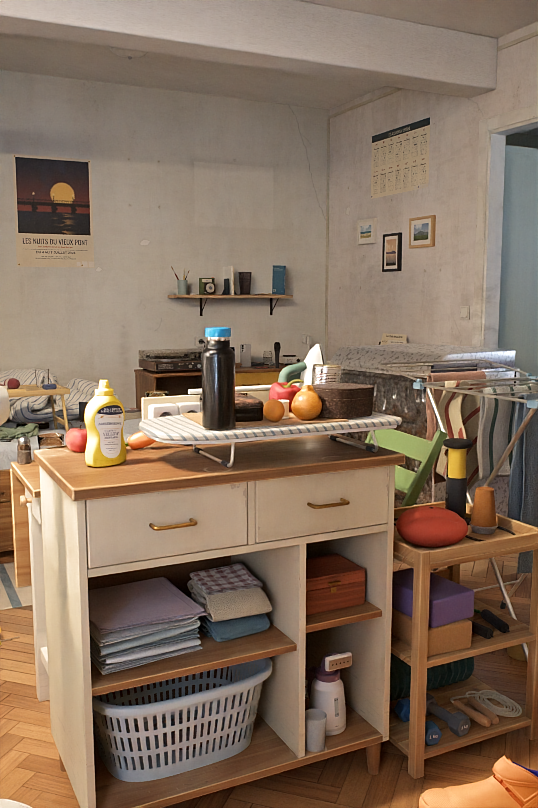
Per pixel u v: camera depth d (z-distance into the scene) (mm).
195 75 4922
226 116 5464
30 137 4911
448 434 2640
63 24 3233
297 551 1821
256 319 5759
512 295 4578
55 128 4970
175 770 1815
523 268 4590
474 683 2360
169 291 5438
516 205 4508
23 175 4917
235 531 1721
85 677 1612
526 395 2326
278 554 1913
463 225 4559
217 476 1661
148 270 5354
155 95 5226
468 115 4462
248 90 5280
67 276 5118
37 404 4282
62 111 4976
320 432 1766
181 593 1922
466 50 4126
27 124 4893
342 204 5730
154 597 1903
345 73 3946
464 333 4610
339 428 1777
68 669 1748
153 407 1994
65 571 1707
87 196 5108
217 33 3518
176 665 1743
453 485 2248
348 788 1949
